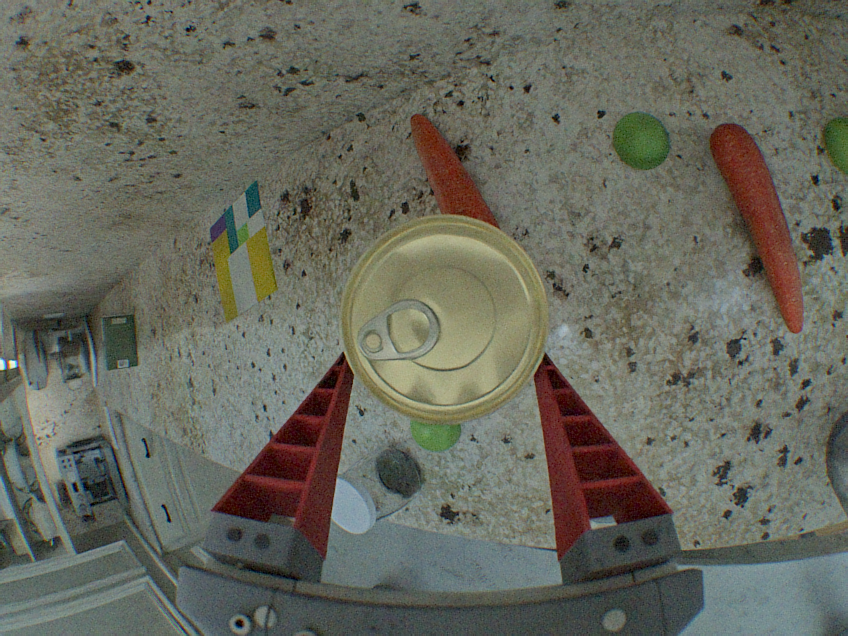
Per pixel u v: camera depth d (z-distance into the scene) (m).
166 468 1.448
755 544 0.289
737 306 0.221
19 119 0.159
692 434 0.244
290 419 0.121
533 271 0.136
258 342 0.514
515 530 0.330
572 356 0.296
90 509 1.196
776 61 0.165
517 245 0.136
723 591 0.273
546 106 0.286
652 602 0.060
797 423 0.191
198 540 1.501
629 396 0.272
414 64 0.302
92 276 0.799
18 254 0.436
